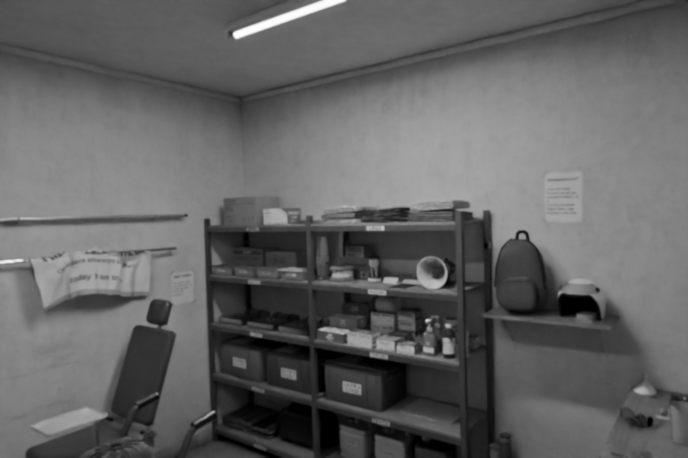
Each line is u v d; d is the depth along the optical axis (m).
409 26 2.863
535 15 2.756
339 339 3.343
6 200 2.983
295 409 3.804
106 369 3.463
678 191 2.565
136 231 3.651
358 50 3.256
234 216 4.038
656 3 2.553
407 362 3.021
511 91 3.049
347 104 3.780
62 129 3.243
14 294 3.013
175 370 3.903
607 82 2.738
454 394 3.349
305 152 4.045
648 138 2.635
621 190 2.718
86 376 3.352
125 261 3.536
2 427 2.956
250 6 2.527
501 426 3.166
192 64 3.446
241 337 4.296
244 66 3.527
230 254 4.356
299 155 4.084
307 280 3.546
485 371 3.215
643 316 2.679
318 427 3.493
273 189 4.273
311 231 3.451
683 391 2.585
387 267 3.624
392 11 2.643
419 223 2.939
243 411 4.249
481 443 3.249
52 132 3.194
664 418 2.255
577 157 2.843
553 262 2.942
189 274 4.014
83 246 3.344
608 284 2.773
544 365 2.995
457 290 2.811
